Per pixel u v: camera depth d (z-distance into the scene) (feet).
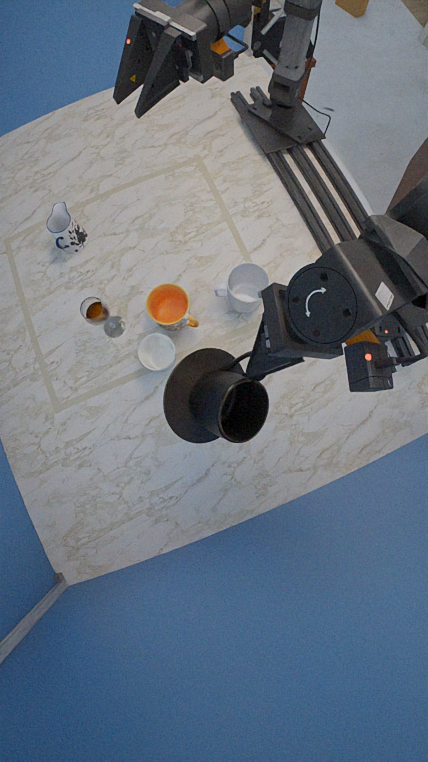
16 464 2.254
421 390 2.295
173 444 2.267
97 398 2.297
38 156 2.496
